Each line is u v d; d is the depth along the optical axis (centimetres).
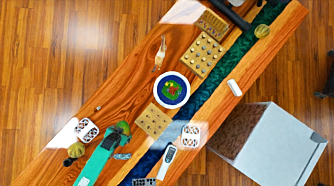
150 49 125.4
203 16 126.4
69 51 196.9
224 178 196.2
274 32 132.6
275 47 131.6
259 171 113.6
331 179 203.9
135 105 121.5
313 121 208.4
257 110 127.6
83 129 114.3
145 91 122.7
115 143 81.1
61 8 200.3
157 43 126.1
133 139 119.5
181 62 124.4
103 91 120.9
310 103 210.0
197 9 130.2
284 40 132.6
